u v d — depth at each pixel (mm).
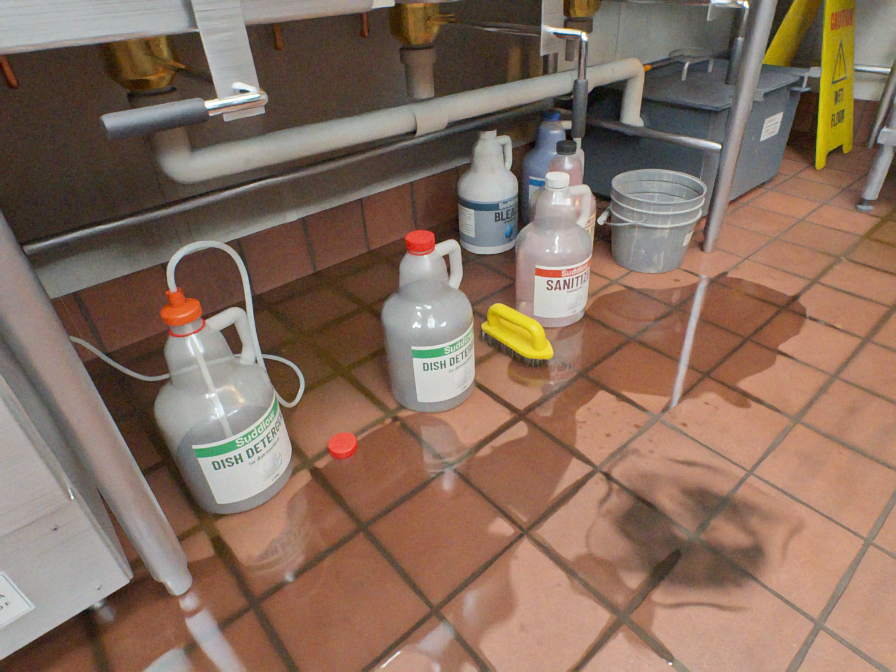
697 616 658
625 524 762
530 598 683
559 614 665
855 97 2039
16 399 499
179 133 742
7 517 500
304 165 1180
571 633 647
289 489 832
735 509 776
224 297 1256
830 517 762
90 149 986
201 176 782
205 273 1204
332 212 1353
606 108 1542
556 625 655
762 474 826
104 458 554
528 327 1020
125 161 1029
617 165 1589
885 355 1043
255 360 1095
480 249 1416
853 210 1575
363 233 1439
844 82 1844
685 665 614
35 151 936
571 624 655
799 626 645
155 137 731
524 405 965
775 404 946
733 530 750
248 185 1106
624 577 701
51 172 962
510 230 1408
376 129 935
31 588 561
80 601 603
